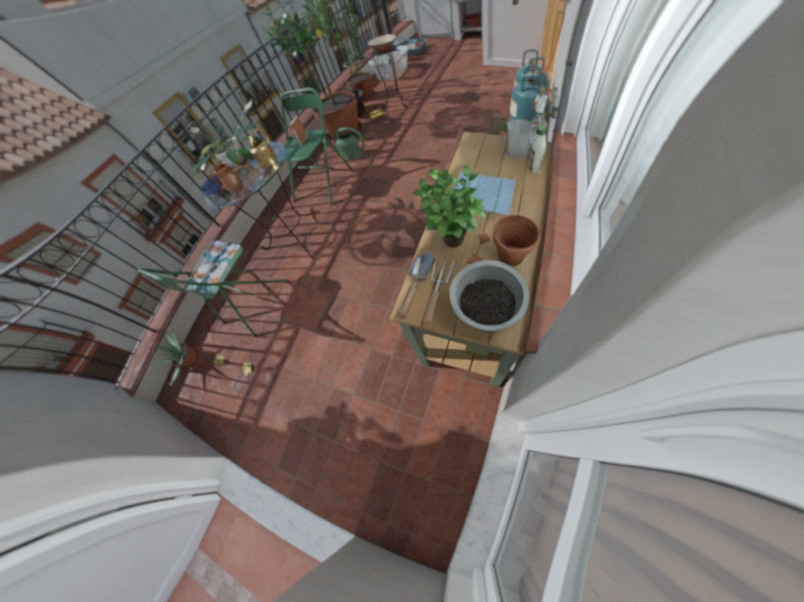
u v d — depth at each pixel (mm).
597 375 422
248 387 1708
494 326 795
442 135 2425
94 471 864
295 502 1358
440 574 1079
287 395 1637
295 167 2655
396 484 1323
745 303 169
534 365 733
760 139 123
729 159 137
